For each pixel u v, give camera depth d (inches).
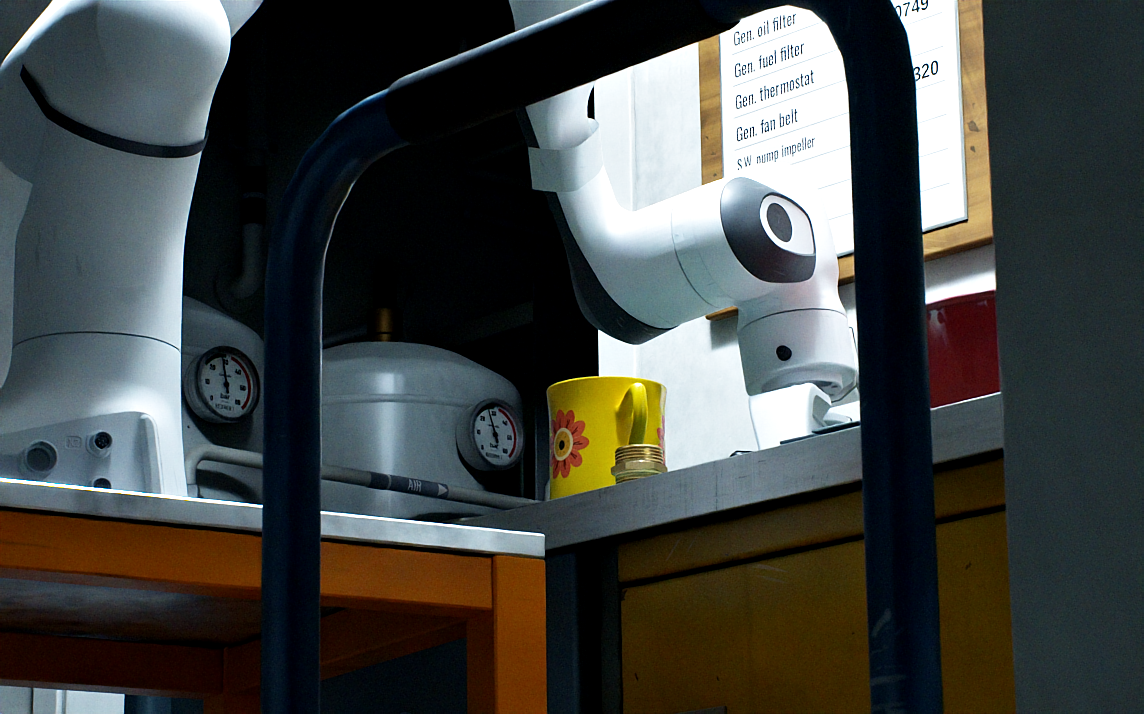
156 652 89.97
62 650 88.53
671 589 83.84
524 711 77.71
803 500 81.93
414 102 51.96
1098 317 37.86
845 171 110.33
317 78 198.90
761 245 95.98
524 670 77.97
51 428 79.61
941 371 90.34
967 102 106.71
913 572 42.71
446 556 77.65
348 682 92.52
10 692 145.50
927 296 107.50
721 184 96.76
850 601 79.04
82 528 72.89
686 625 83.20
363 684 92.00
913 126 44.50
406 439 174.63
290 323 53.90
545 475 189.59
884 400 43.33
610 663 85.58
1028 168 39.05
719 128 115.52
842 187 110.31
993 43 39.81
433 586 77.27
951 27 107.71
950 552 76.87
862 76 44.59
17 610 85.11
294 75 197.68
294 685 52.35
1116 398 37.46
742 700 81.25
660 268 96.97
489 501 173.47
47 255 81.97
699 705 82.37
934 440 76.88
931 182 107.24
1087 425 37.72
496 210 207.00
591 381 90.09
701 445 114.47
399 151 202.32
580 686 85.37
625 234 97.93
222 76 193.80
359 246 198.50
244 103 192.34
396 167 201.88
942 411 76.84
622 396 90.02
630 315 98.14
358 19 202.18
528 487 204.09
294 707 52.26
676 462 115.29
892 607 42.62
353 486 173.89
